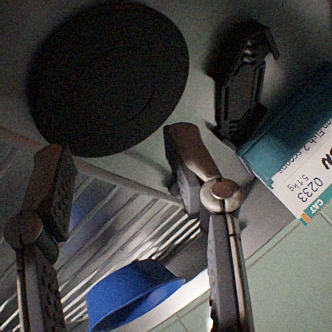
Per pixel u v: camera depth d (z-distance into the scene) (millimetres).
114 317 319
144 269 273
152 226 323
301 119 280
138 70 141
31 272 56
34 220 67
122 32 119
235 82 204
